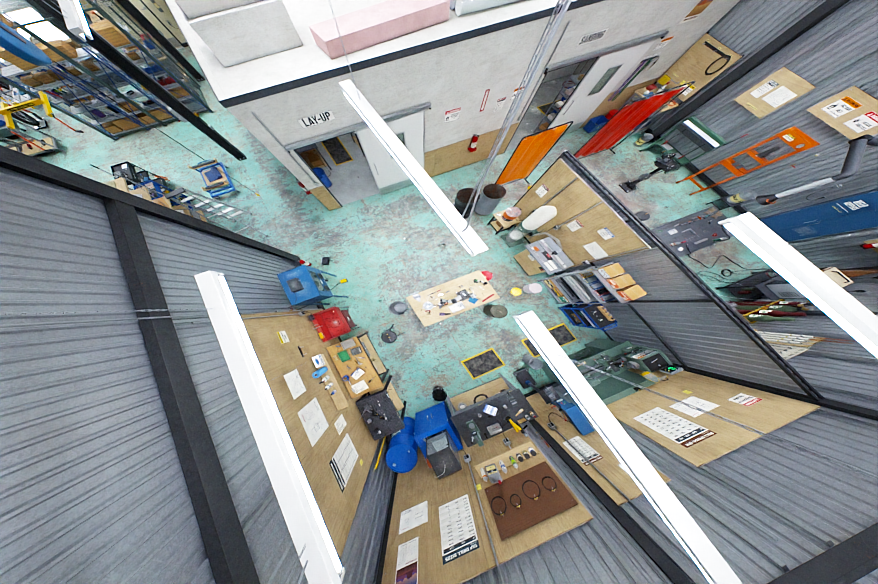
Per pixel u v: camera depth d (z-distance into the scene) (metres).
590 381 3.545
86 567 1.055
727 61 4.341
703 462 2.154
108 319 1.527
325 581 0.958
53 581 0.974
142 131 6.481
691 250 4.344
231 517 1.522
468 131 4.690
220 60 2.676
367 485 3.069
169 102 4.438
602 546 1.882
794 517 1.661
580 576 1.771
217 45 2.548
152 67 5.308
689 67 4.808
